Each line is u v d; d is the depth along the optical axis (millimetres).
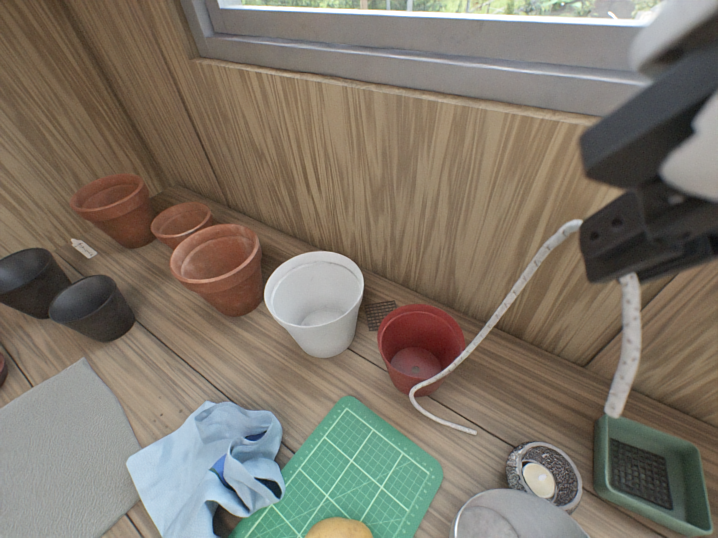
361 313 603
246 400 503
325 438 454
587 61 314
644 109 76
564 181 352
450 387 497
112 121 847
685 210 94
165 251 762
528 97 343
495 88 355
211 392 516
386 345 491
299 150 567
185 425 477
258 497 399
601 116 318
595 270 143
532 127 336
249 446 378
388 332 487
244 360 551
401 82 411
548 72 321
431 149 419
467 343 546
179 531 338
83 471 446
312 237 731
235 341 578
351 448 444
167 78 649
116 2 595
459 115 371
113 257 759
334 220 641
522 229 418
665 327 387
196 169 847
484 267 496
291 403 495
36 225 802
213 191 873
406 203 504
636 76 298
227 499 353
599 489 385
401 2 3524
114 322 572
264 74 501
